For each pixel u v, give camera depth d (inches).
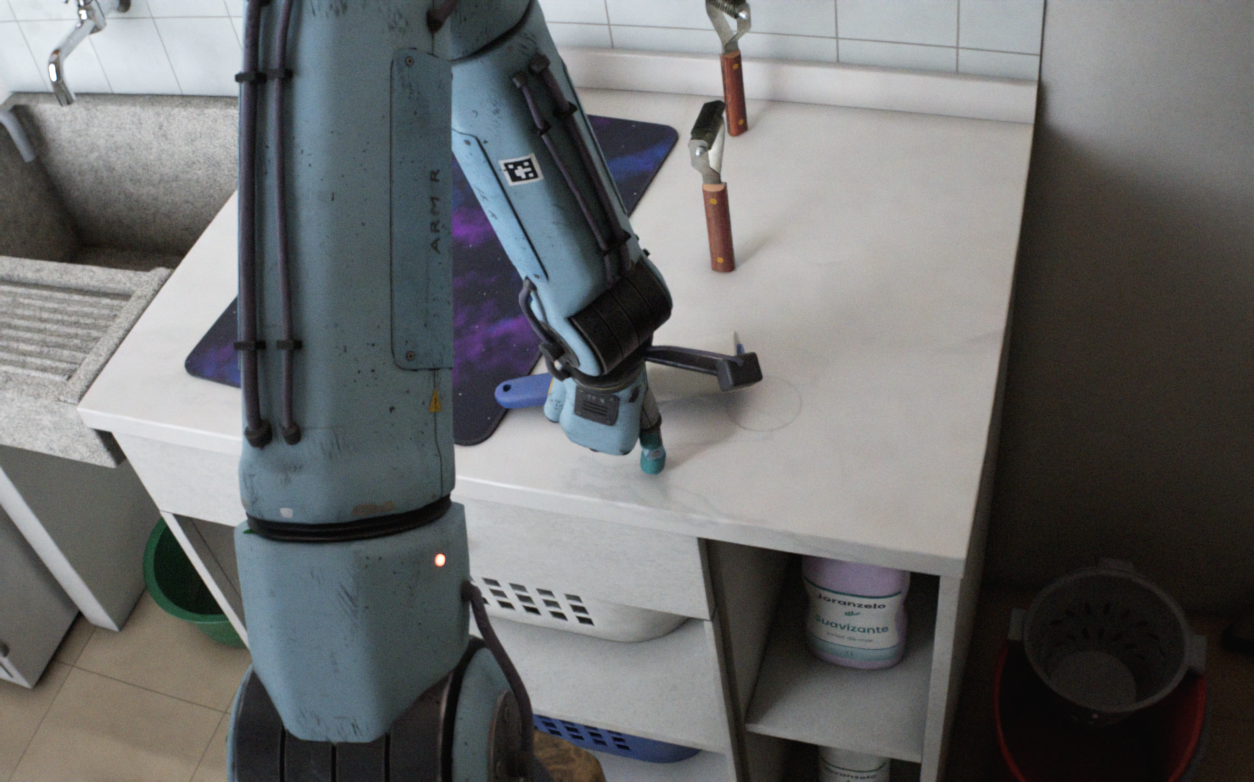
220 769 77.48
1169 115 52.47
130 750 79.00
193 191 72.61
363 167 21.57
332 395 21.52
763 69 56.33
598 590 49.05
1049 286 61.44
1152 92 51.94
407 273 21.98
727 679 52.66
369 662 21.85
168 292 53.69
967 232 50.02
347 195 21.48
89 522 81.32
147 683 82.49
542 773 27.97
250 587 22.56
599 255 31.95
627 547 46.25
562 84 28.88
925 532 40.71
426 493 22.39
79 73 69.52
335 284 21.46
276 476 21.69
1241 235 55.71
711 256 49.73
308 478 21.49
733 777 58.06
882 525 41.11
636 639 61.94
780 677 56.98
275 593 21.83
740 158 54.86
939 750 52.55
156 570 82.62
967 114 54.88
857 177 53.09
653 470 43.07
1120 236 57.95
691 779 70.93
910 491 41.88
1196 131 52.60
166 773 77.61
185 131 69.03
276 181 21.35
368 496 21.67
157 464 52.35
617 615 59.43
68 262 78.38
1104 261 59.30
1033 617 65.49
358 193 21.56
